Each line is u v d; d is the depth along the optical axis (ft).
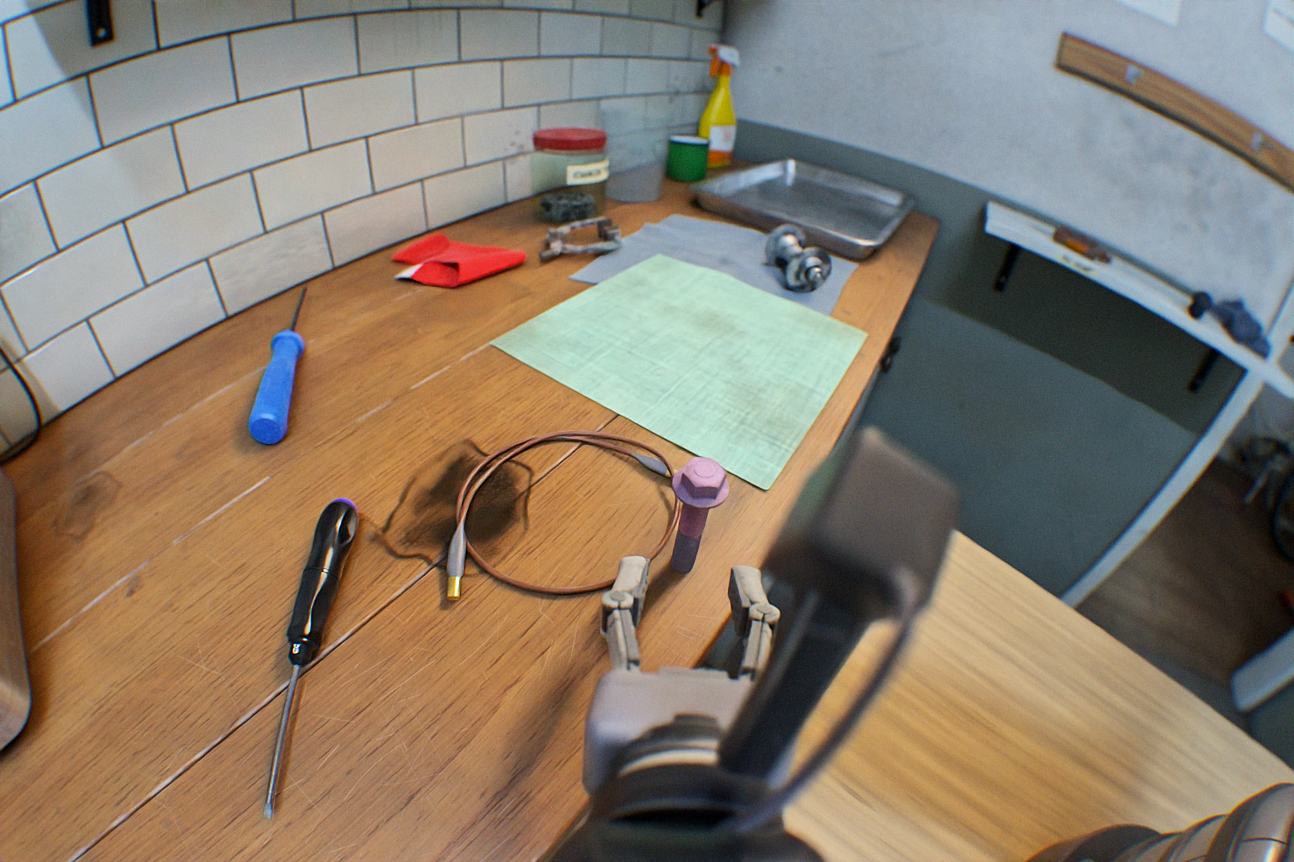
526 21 2.011
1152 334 2.392
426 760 0.613
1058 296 2.778
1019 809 0.715
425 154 1.968
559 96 2.421
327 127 1.549
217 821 0.448
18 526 0.723
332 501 0.898
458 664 0.747
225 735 0.564
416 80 1.751
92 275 1.031
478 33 1.854
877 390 4.075
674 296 1.764
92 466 0.932
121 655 0.600
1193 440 2.386
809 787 0.831
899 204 3.123
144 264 1.183
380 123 1.722
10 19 0.448
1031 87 2.262
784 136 3.502
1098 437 2.947
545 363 1.414
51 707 0.457
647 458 1.122
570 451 1.160
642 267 1.942
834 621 0.252
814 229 2.265
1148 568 4.034
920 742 0.886
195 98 1.094
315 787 0.541
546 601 0.859
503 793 0.591
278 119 1.377
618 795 0.283
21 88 0.587
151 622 0.673
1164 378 2.427
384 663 0.728
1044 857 0.568
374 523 0.951
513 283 1.800
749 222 2.474
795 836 0.225
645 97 2.983
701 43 3.169
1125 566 4.097
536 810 0.577
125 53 0.824
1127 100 1.881
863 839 0.730
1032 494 3.513
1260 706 2.133
